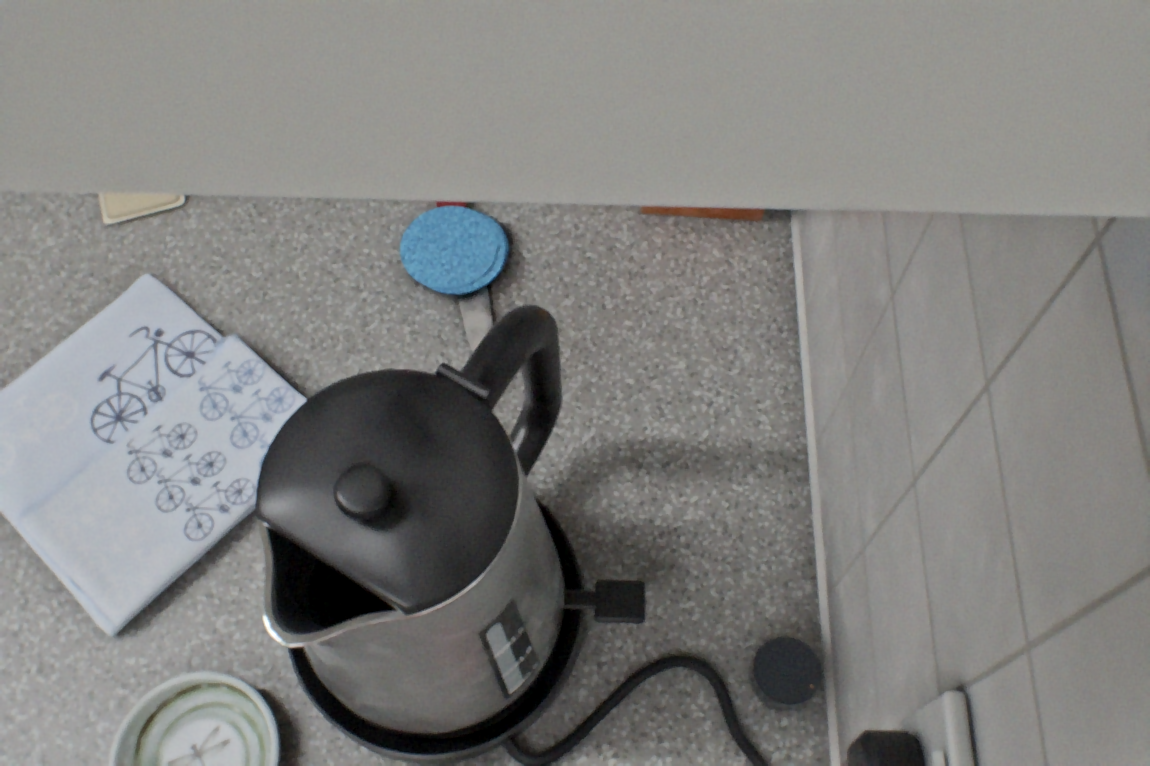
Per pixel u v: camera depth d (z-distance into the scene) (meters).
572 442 0.740
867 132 0.142
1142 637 0.302
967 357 0.446
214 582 0.698
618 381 0.760
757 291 0.792
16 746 0.654
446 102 0.139
